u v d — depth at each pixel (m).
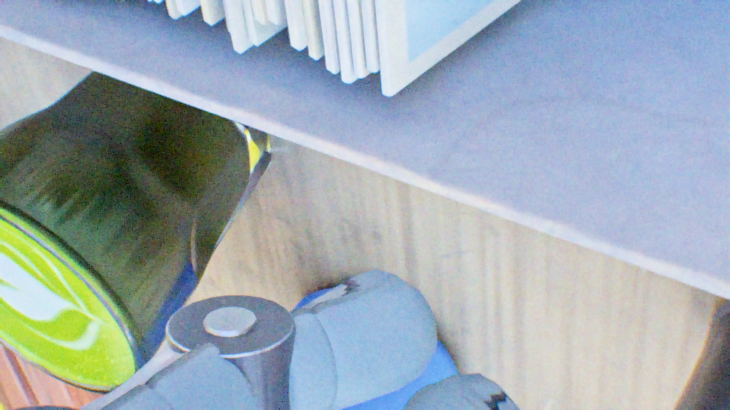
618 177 0.187
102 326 0.366
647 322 0.379
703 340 0.371
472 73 0.205
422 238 0.410
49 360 0.408
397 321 0.139
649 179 0.186
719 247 0.176
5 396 0.624
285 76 0.209
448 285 0.421
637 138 0.192
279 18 0.192
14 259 0.366
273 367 0.130
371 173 0.400
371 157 0.195
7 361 0.589
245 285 0.496
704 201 0.182
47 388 0.583
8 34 0.225
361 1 0.179
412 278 0.430
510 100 0.200
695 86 0.197
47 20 0.225
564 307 0.396
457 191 0.189
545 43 0.207
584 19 0.210
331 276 0.457
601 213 0.183
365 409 0.416
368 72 0.190
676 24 0.207
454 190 0.189
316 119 0.201
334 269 0.452
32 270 0.365
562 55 0.205
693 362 0.381
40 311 0.383
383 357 0.138
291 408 0.135
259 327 0.133
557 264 0.382
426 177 0.191
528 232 0.379
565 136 0.193
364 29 0.182
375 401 0.418
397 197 0.402
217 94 0.208
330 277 0.458
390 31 0.181
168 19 0.222
